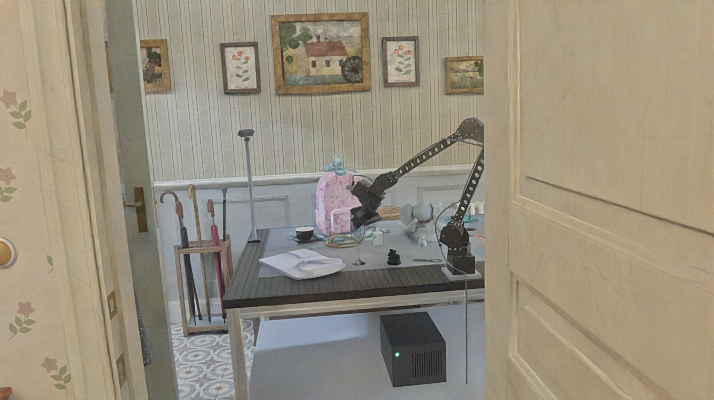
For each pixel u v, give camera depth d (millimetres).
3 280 987
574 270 703
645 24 529
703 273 472
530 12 803
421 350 2136
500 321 1008
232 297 1813
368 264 2128
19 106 939
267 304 1811
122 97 2195
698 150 466
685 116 480
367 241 2498
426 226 2401
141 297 2343
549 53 749
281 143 3415
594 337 661
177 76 3284
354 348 2523
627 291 581
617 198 601
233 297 1812
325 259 2096
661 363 526
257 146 3403
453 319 2812
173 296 3511
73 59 936
